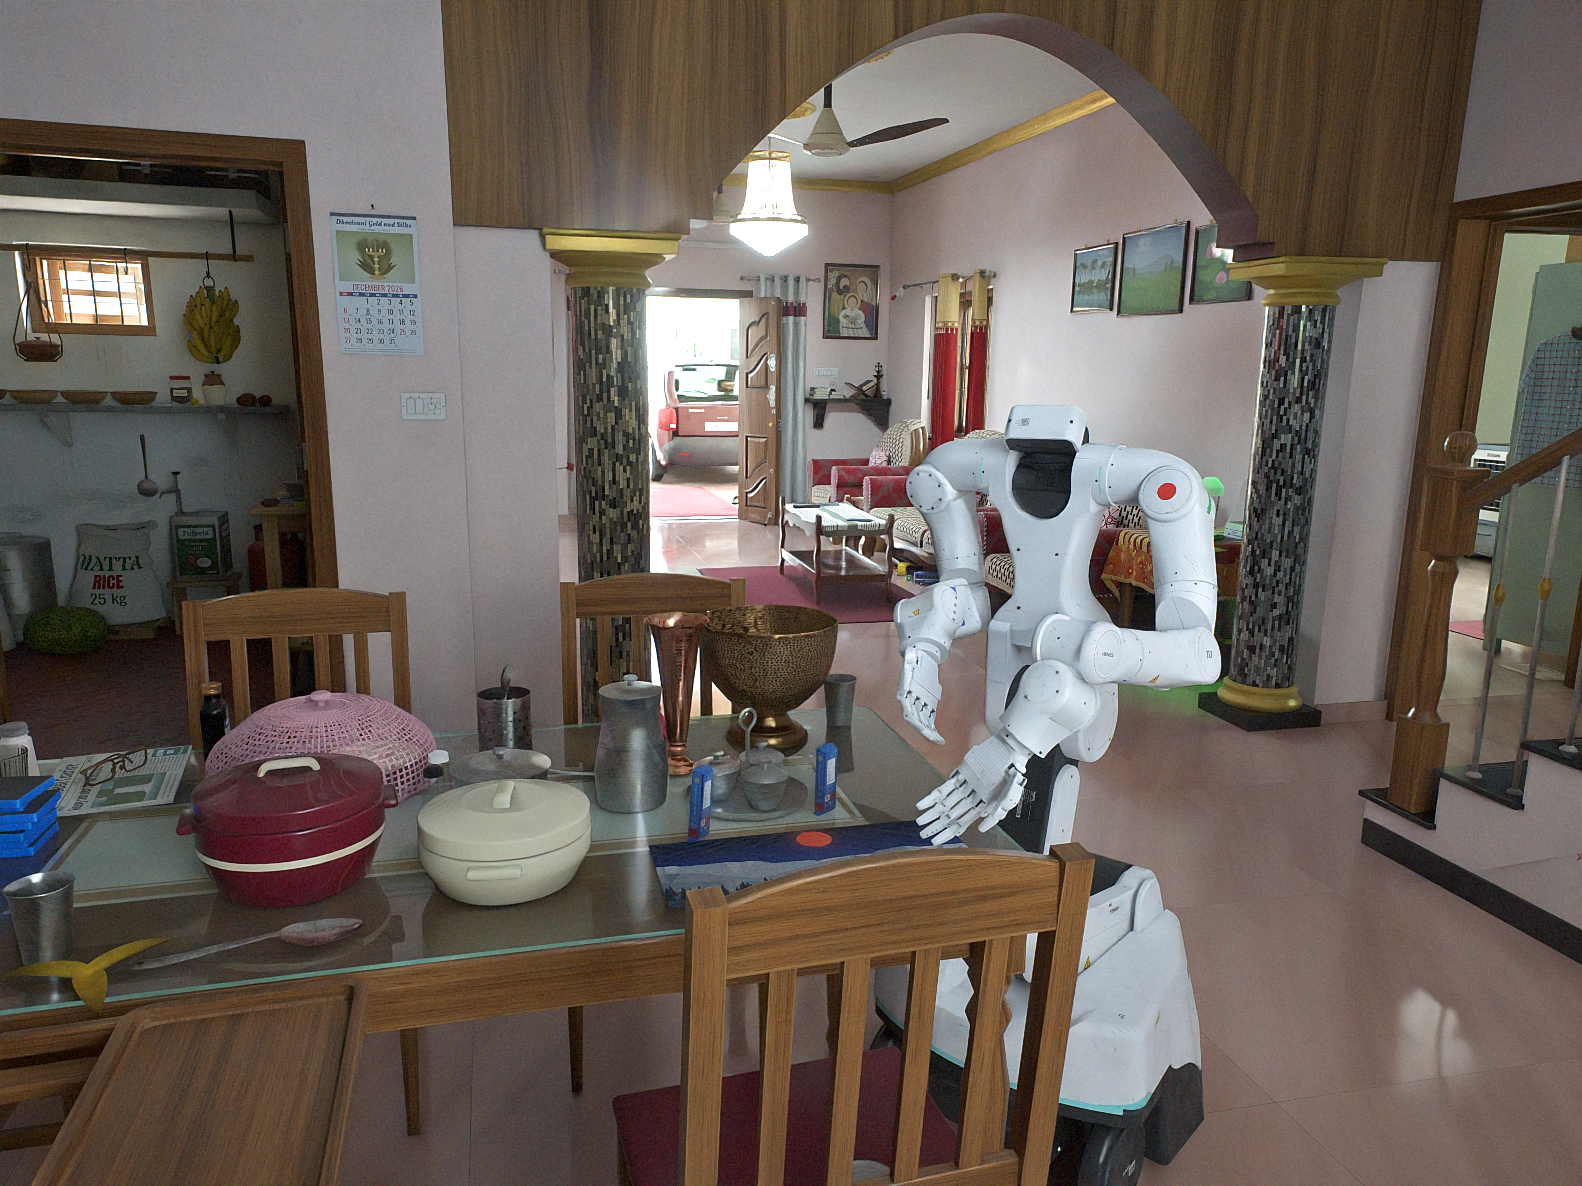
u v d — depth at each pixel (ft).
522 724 6.894
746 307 34.095
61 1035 4.087
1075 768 6.882
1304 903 10.704
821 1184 4.853
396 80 11.645
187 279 20.288
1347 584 15.914
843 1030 3.899
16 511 20.365
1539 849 10.093
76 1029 4.099
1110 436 23.207
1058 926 3.987
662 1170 4.924
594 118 12.172
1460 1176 7.182
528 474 12.862
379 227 11.842
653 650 19.578
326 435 12.113
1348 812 12.904
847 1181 4.131
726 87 12.441
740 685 6.956
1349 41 14.145
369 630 8.122
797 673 6.924
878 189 34.722
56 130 11.007
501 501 12.849
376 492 12.376
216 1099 3.784
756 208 25.043
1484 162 14.496
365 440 12.243
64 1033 4.089
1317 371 14.969
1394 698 16.146
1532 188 13.866
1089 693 5.047
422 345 12.168
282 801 4.947
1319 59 14.094
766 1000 3.783
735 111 12.513
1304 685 16.345
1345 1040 8.562
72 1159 3.506
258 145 11.432
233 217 19.539
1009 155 27.180
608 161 12.291
